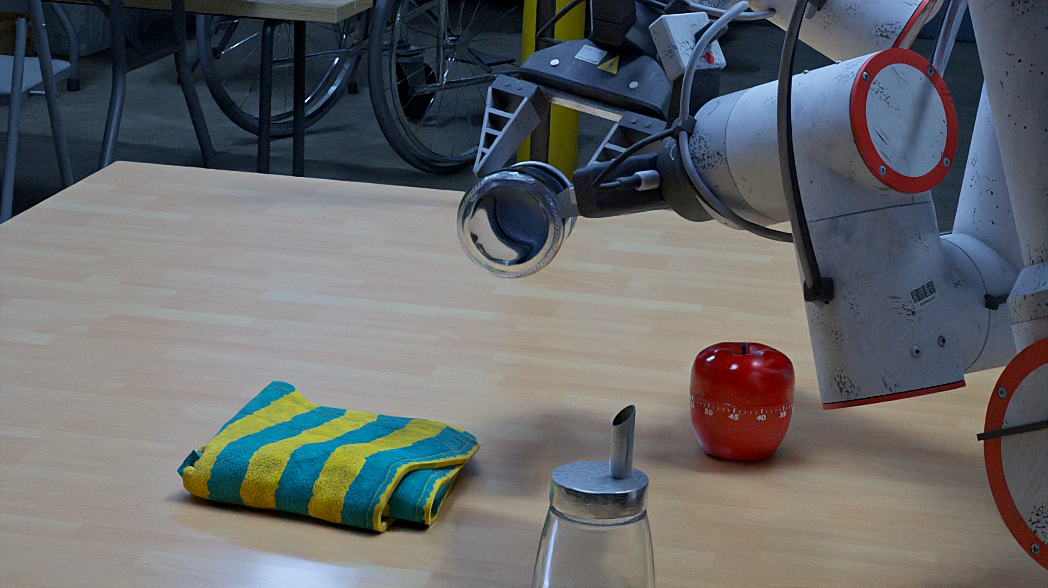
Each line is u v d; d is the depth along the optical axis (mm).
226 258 2152
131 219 2273
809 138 1352
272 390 1659
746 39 8049
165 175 2456
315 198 2389
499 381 1840
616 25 1643
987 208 1394
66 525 1512
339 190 2427
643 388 1840
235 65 7159
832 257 1351
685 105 1430
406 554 1491
